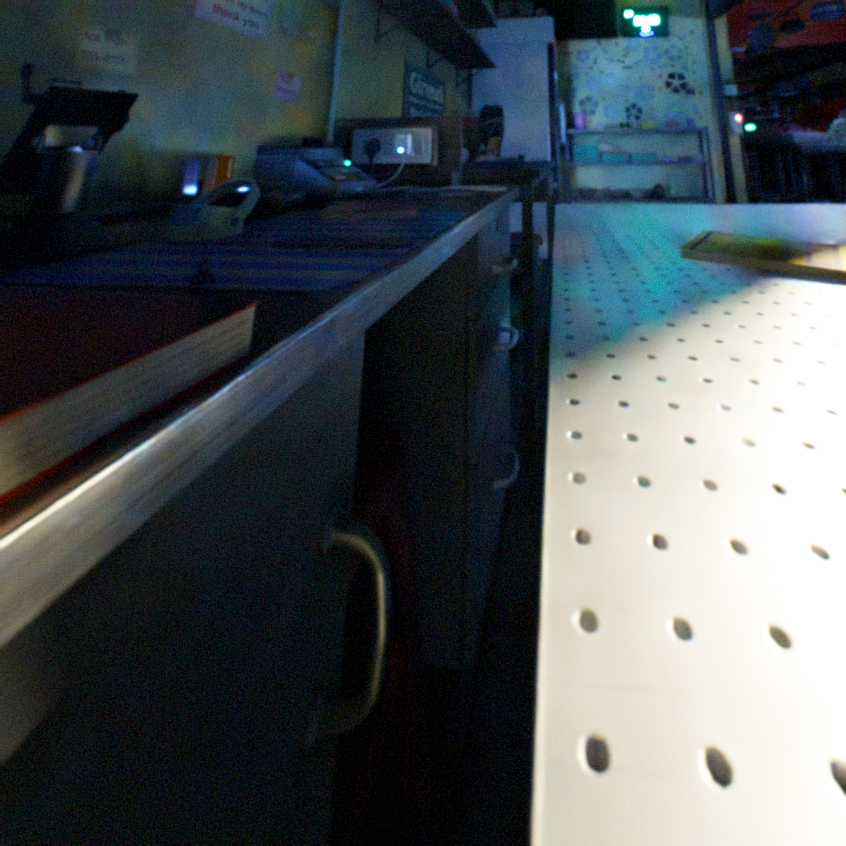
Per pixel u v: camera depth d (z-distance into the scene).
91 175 0.420
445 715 0.596
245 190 0.732
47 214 0.389
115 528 0.127
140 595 0.157
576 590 0.119
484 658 0.713
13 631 0.104
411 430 0.683
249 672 0.206
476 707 0.650
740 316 0.315
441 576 0.634
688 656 0.103
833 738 0.089
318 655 0.260
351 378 0.309
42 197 0.391
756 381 0.227
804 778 0.083
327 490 0.275
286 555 0.235
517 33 3.135
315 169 0.868
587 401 0.210
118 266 0.344
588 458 0.171
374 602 0.260
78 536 0.118
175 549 0.171
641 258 0.490
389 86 1.728
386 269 0.334
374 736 0.455
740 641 0.106
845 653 0.104
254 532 0.212
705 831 0.077
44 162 0.399
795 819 0.078
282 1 1.089
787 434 0.184
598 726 0.091
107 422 0.137
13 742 0.121
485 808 0.549
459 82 2.862
